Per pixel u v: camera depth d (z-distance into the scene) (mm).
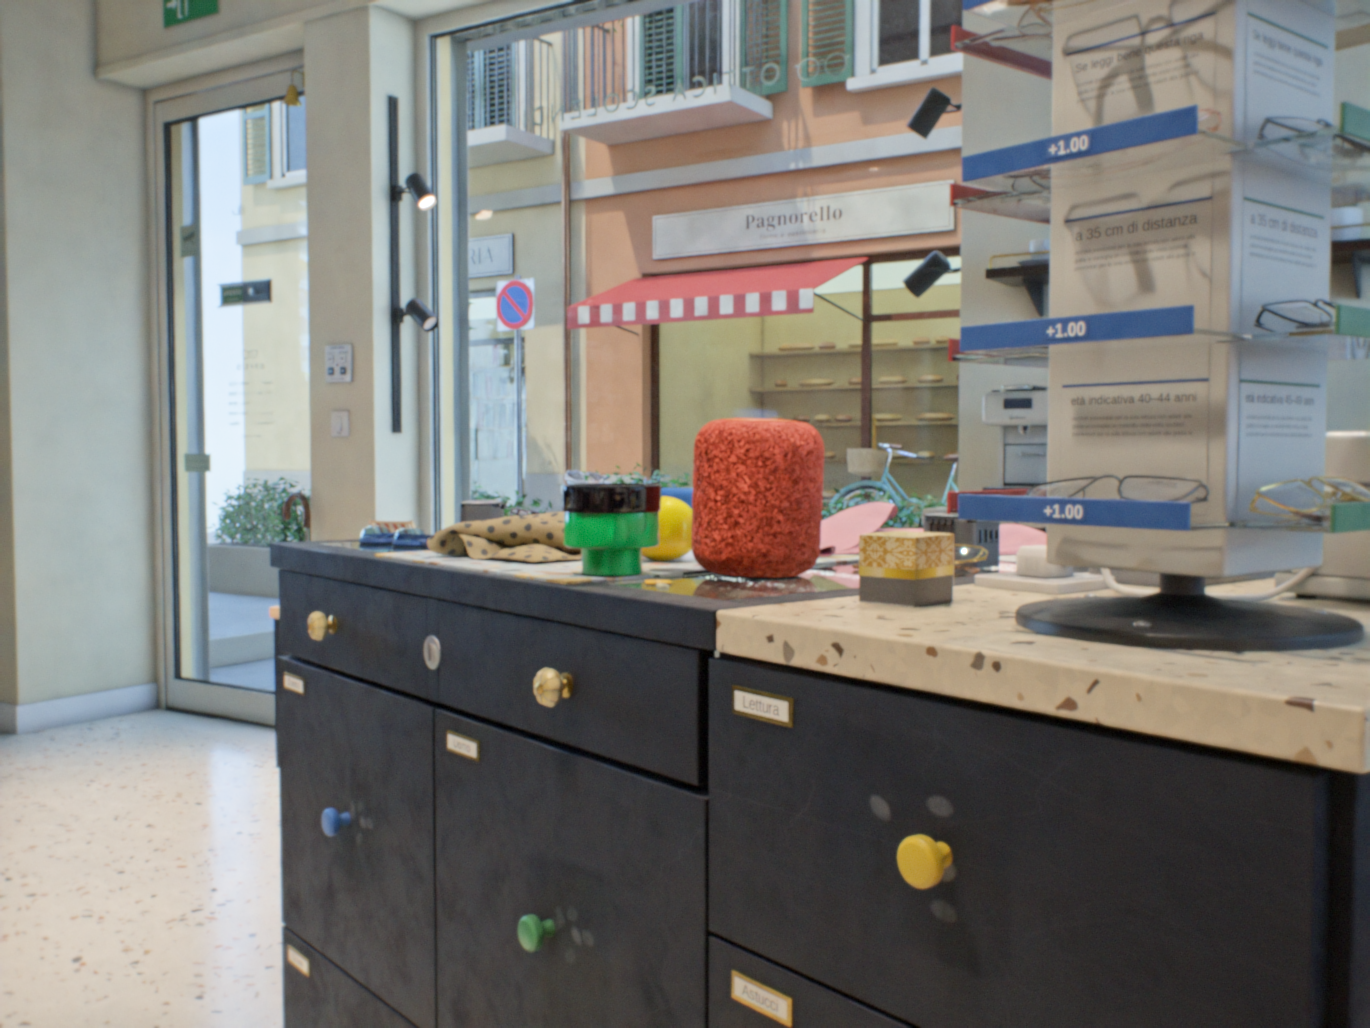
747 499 1118
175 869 3026
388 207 3972
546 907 1109
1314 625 757
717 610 917
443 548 1337
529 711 1121
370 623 1370
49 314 4529
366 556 1379
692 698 942
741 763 901
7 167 4390
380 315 3955
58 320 4557
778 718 866
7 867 3041
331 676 1455
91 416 4672
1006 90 2824
